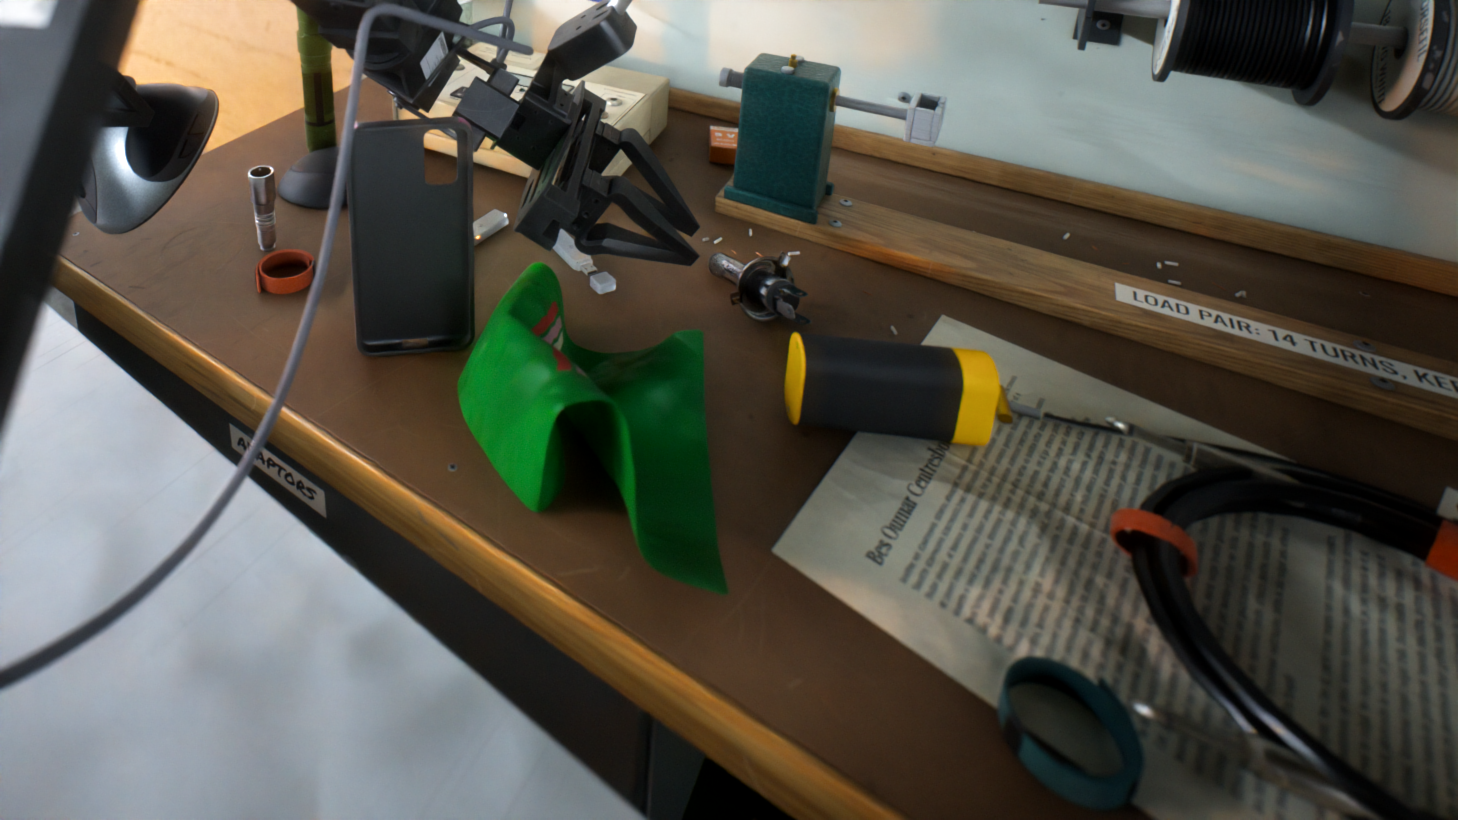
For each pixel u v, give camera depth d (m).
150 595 0.352
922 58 0.686
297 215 0.657
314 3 0.385
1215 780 0.282
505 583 0.374
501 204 0.664
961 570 0.357
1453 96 0.435
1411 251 0.534
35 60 0.177
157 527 0.384
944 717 0.304
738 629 0.336
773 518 0.385
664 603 0.348
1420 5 0.449
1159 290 0.515
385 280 0.493
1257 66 0.480
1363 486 0.373
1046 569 0.356
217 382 0.500
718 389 0.464
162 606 0.347
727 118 0.797
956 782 0.285
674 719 0.328
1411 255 0.529
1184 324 0.484
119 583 0.358
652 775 0.380
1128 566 0.357
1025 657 0.311
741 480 0.405
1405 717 0.299
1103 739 0.295
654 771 0.381
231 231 0.637
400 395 0.467
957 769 0.288
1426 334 0.490
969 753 0.293
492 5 0.955
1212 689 0.300
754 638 0.333
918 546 0.368
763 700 0.311
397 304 0.498
